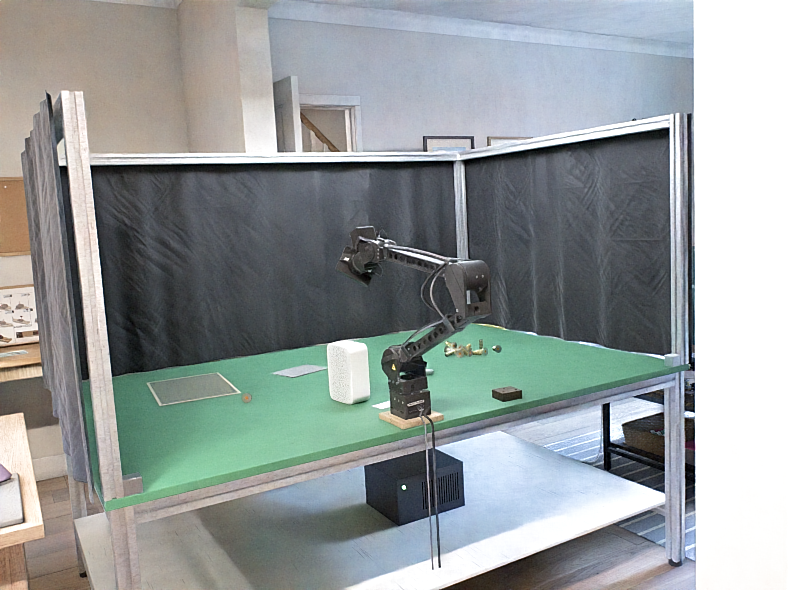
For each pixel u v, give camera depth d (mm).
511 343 2930
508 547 2210
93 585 2115
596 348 2738
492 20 4818
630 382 2267
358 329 3242
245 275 2945
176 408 2187
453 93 4837
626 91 5680
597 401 2210
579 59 5398
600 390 2199
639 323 2602
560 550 2649
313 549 2268
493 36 4956
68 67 3626
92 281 1435
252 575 2122
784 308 1052
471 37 4878
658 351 2559
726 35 1087
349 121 4501
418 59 4677
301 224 3071
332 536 2352
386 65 4559
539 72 5208
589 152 2738
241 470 1618
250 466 1636
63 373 1586
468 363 2597
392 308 3346
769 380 1085
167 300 2801
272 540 2347
